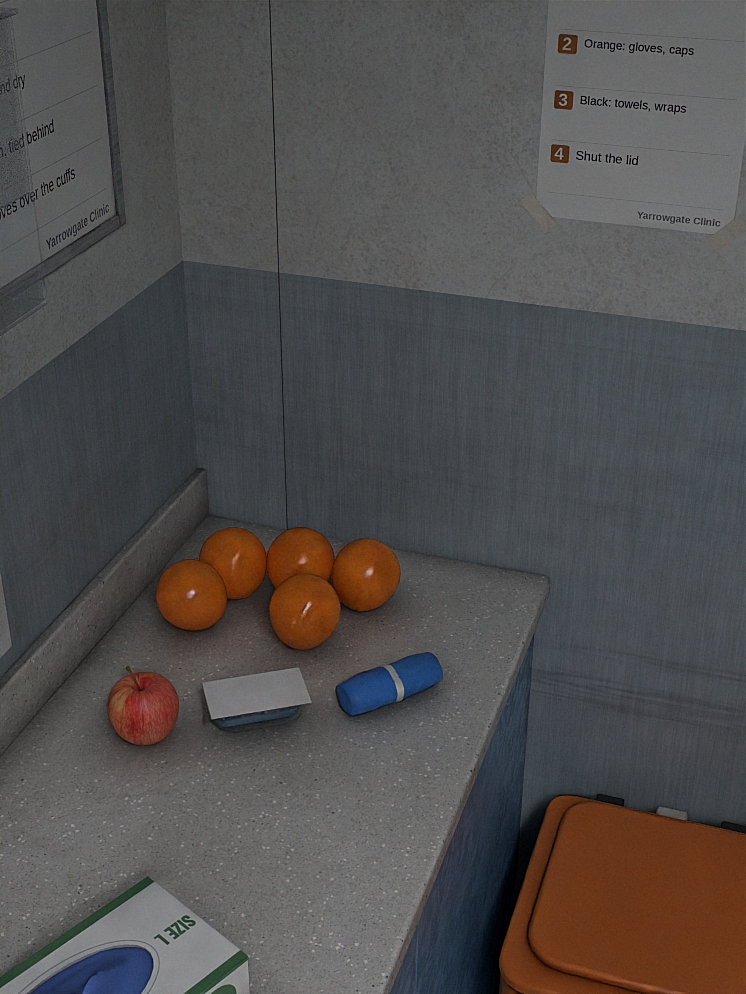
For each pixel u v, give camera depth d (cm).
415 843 129.2
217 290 165.5
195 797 134.5
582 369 155.3
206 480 178.6
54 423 142.2
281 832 130.3
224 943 109.6
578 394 156.9
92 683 150.1
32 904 122.4
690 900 160.3
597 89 140.0
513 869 190.7
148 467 165.2
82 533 151.9
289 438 172.3
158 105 152.9
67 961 108.0
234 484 178.5
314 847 128.6
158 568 168.8
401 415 165.6
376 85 147.3
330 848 128.5
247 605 163.3
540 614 165.4
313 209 156.5
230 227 160.9
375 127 149.5
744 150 138.4
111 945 109.4
